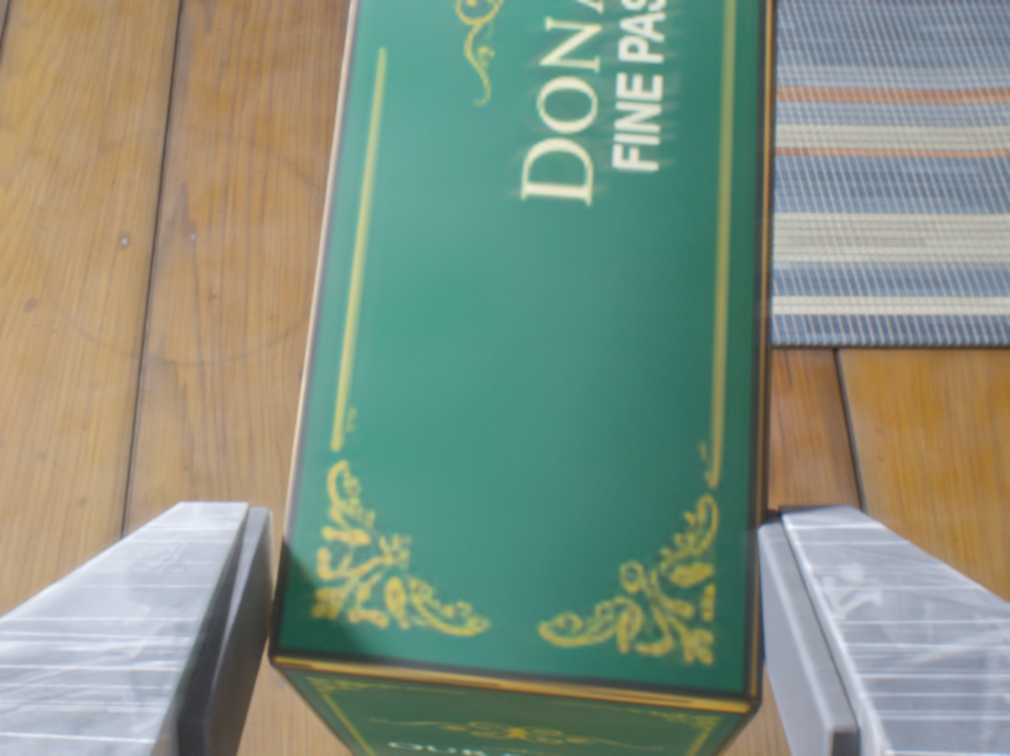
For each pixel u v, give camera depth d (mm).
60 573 1338
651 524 129
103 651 110
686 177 140
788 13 1767
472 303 138
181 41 1685
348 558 131
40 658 109
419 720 147
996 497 1446
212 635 115
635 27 146
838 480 1444
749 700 124
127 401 1436
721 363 134
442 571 130
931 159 1661
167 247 1534
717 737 137
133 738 99
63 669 108
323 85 1666
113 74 1653
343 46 1698
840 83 1713
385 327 138
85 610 116
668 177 140
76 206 1554
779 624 119
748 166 140
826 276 1559
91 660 109
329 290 140
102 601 118
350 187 143
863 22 1769
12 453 1398
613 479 131
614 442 132
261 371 1464
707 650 125
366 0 150
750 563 127
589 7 147
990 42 1760
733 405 132
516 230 140
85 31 1684
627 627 127
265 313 1500
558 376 135
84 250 1525
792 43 1741
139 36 1686
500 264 139
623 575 128
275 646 129
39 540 1353
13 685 106
